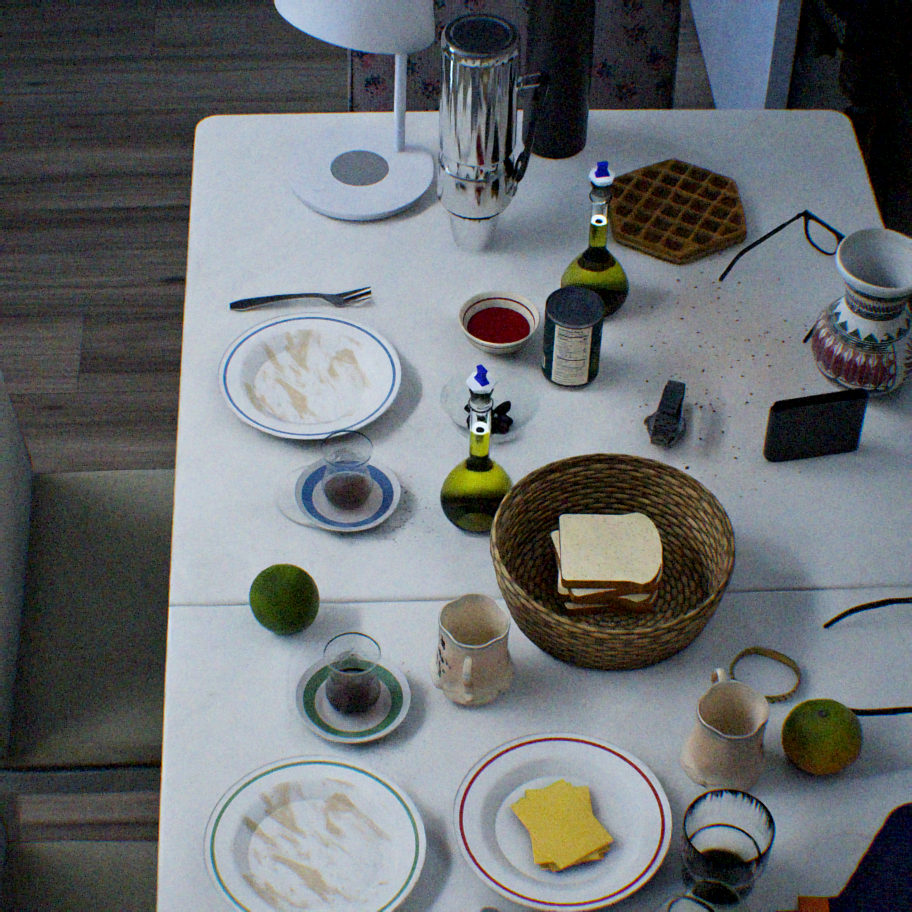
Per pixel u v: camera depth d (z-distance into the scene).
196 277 2.600
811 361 2.517
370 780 2.056
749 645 2.210
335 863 2.005
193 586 2.252
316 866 2.002
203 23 4.306
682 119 2.848
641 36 3.097
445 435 2.418
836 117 2.862
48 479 2.768
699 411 2.453
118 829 2.929
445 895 1.988
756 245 2.620
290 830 2.030
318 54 4.234
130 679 2.534
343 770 2.064
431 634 2.213
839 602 2.253
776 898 1.990
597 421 2.438
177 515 2.323
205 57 4.221
